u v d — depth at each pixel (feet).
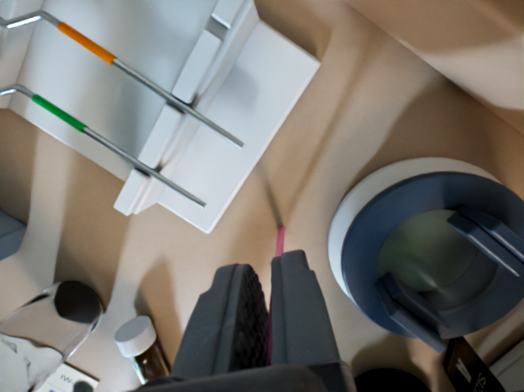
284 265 0.262
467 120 0.421
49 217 0.540
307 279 0.236
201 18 0.397
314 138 0.451
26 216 0.545
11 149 0.510
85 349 0.622
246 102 0.421
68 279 0.575
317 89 0.431
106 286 0.570
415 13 0.314
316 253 0.504
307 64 0.399
